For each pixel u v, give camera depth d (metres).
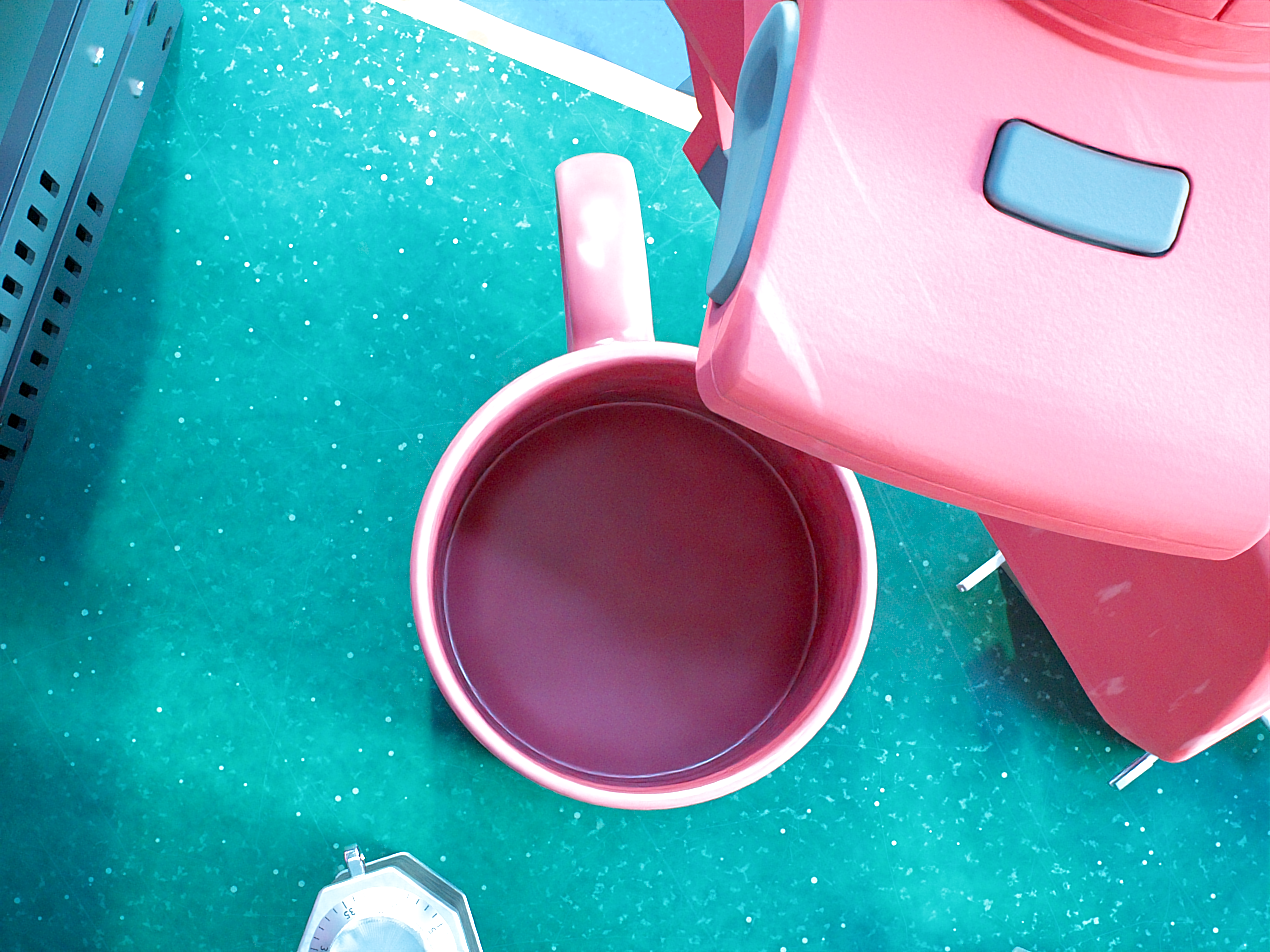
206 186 0.713
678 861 0.709
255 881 0.706
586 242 0.630
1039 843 0.711
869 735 0.711
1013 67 0.367
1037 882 0.711
